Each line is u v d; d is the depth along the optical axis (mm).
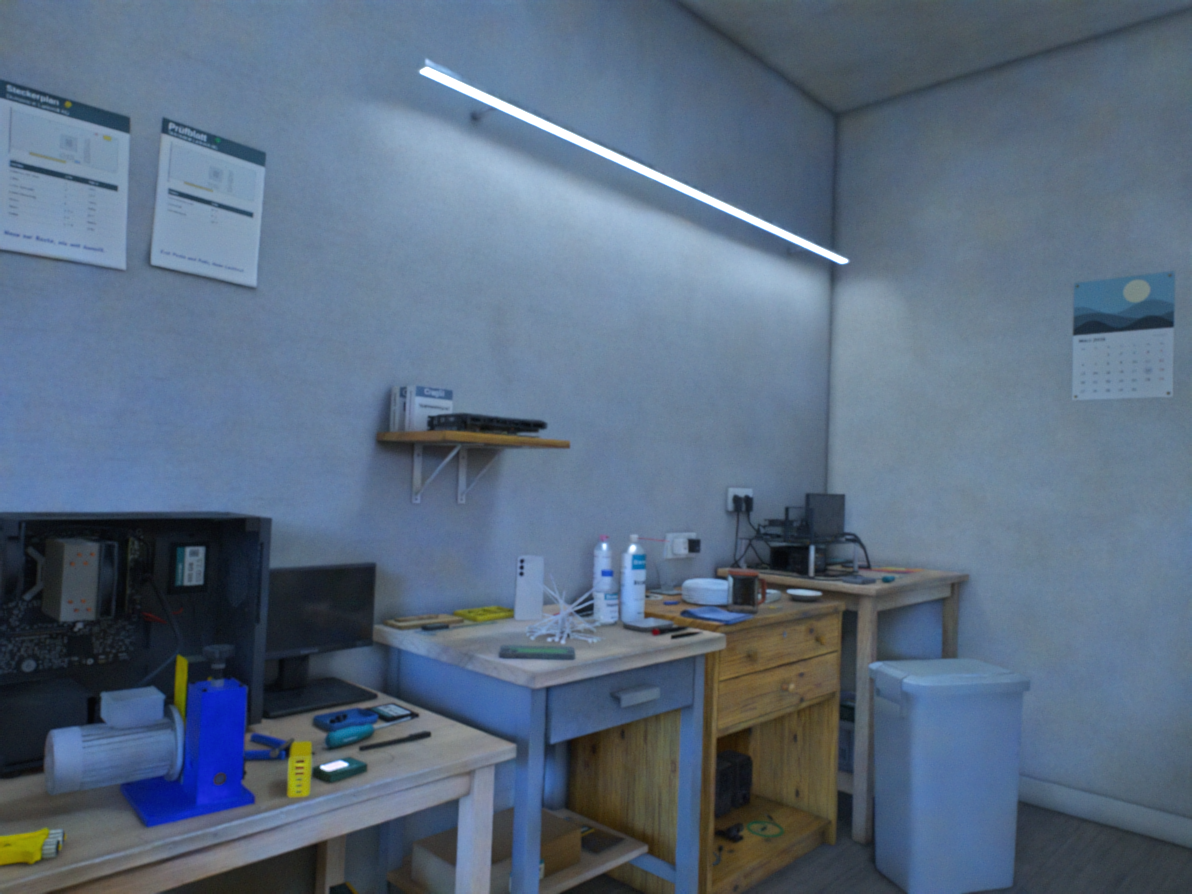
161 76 1629
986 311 3155
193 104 1673
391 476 2008
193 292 1673
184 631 1586
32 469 1475
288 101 1817
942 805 2254
